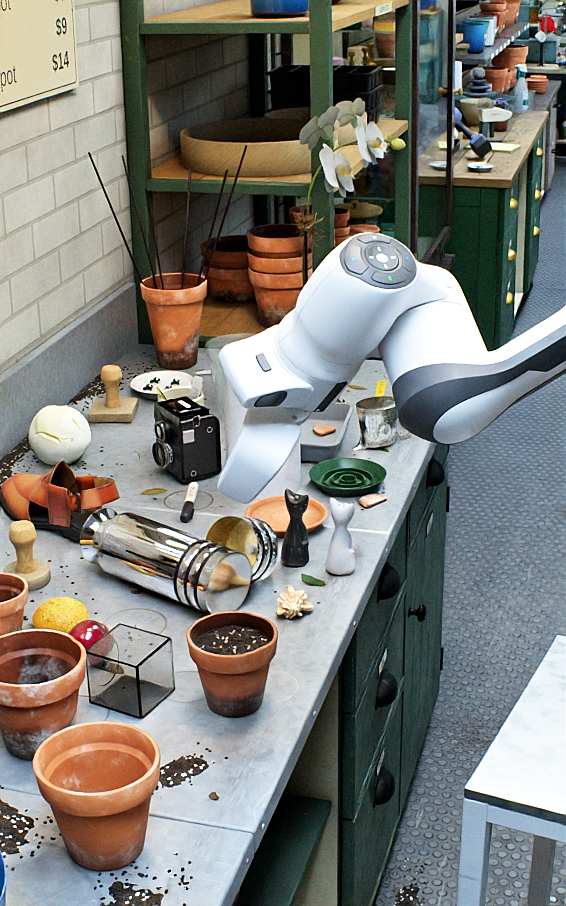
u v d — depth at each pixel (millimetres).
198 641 1606
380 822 2392
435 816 2790
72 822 1298
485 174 4802
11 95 2275
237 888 1344
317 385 1253
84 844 1312
